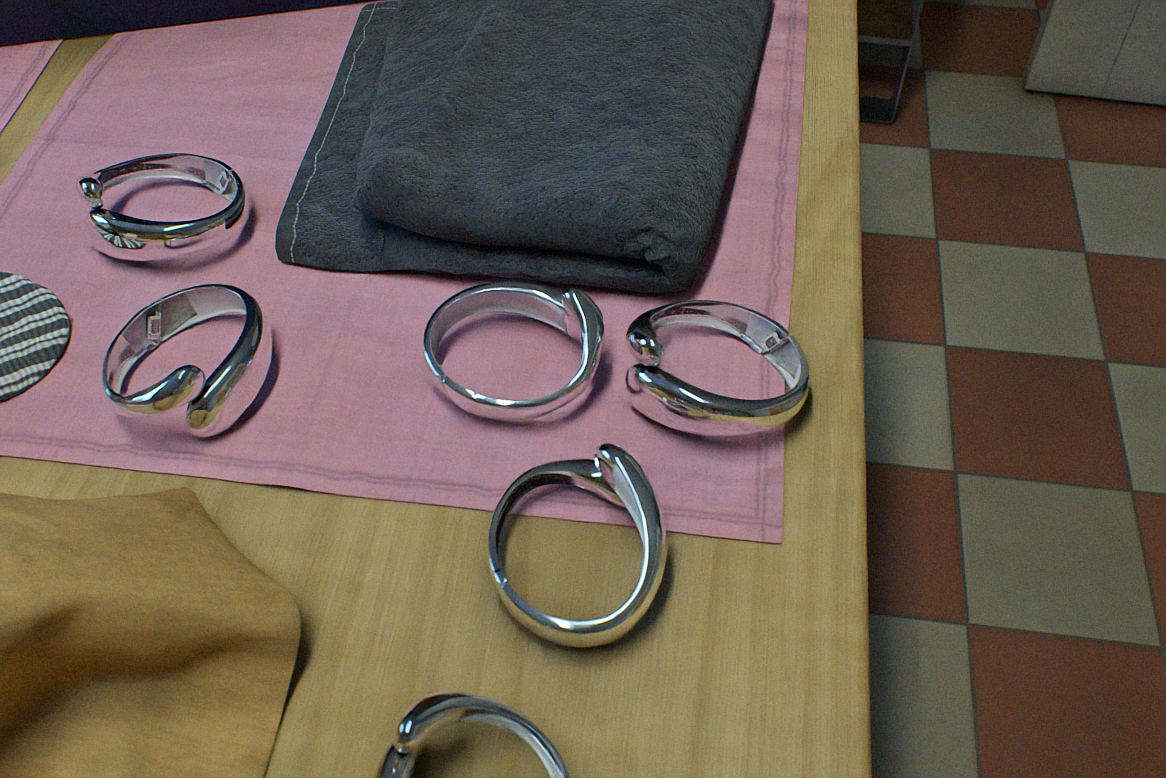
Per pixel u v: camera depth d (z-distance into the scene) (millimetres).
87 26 588
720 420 407
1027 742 1129
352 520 403
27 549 321
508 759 348
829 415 431
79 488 413
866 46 1879
